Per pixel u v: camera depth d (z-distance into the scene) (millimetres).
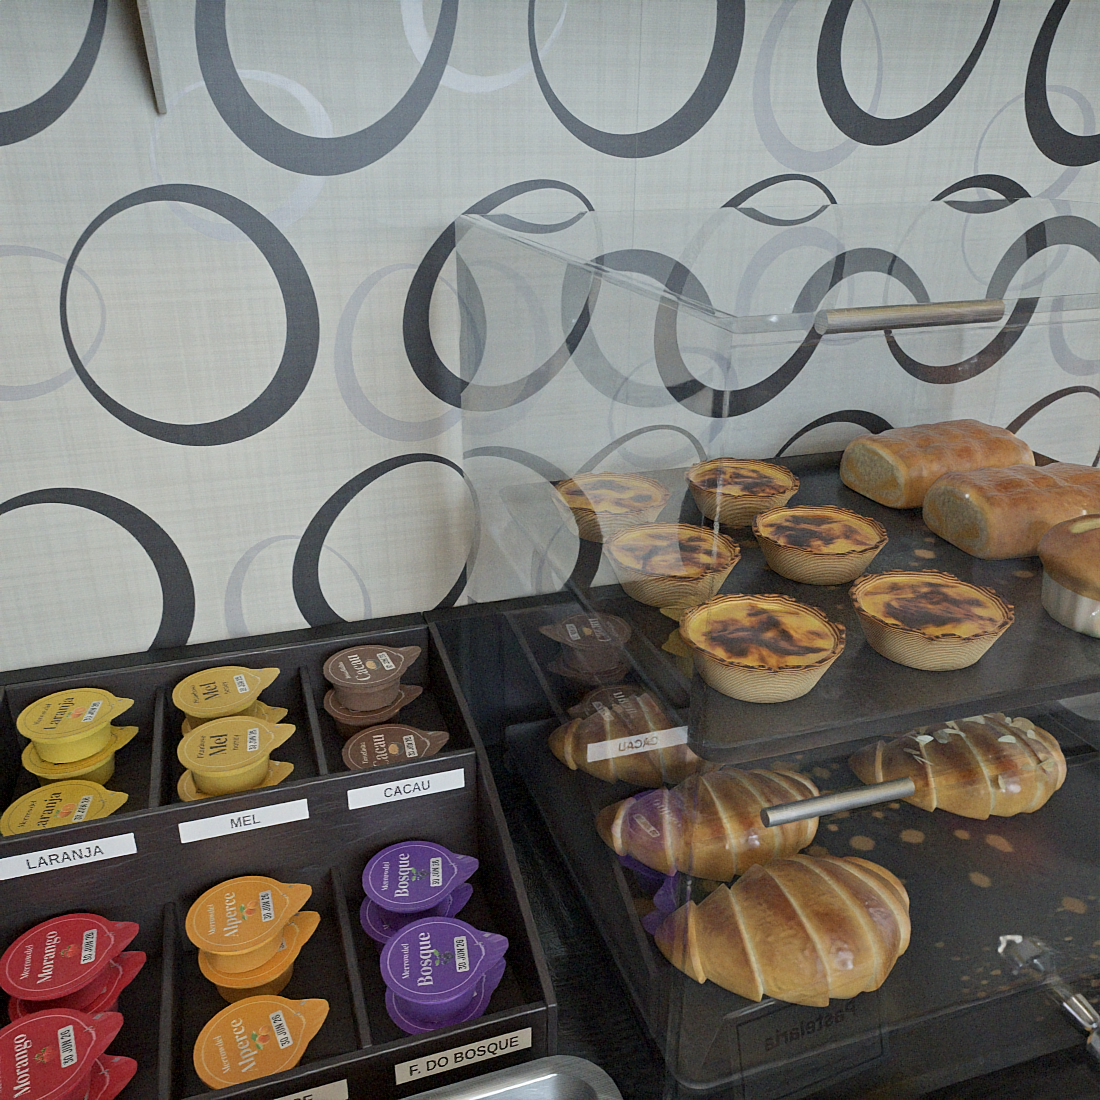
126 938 474
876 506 614
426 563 669
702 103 608
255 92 531
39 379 551
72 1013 437
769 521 539
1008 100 673
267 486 614
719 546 510
